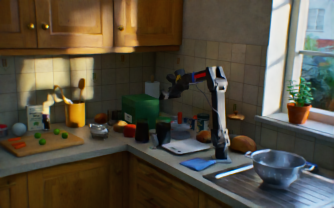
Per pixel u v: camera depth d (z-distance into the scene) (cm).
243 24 225.6
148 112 247.6
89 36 227.7
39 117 242.4
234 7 229.6
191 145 216.1
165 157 201.8
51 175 202.1
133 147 216.5
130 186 231.6
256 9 217.2
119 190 229.6
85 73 264.6
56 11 214.0
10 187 191.0
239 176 181.7
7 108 239.0
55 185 204.7
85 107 269.5
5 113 238.9
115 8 234.2
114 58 275.6
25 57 239.5
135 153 215.6
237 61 231.3
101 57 269.5
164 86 291.5
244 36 226.0
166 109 292.9
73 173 210.2
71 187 210.5
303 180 180.0
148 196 217.6
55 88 248.1
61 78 255.3
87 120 267.7
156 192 210.4
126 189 232.4
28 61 241.0
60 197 207.8
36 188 198.7
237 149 212.4
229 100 240.0
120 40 240.2
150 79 297.6
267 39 213.6
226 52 237.4
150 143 223.2
